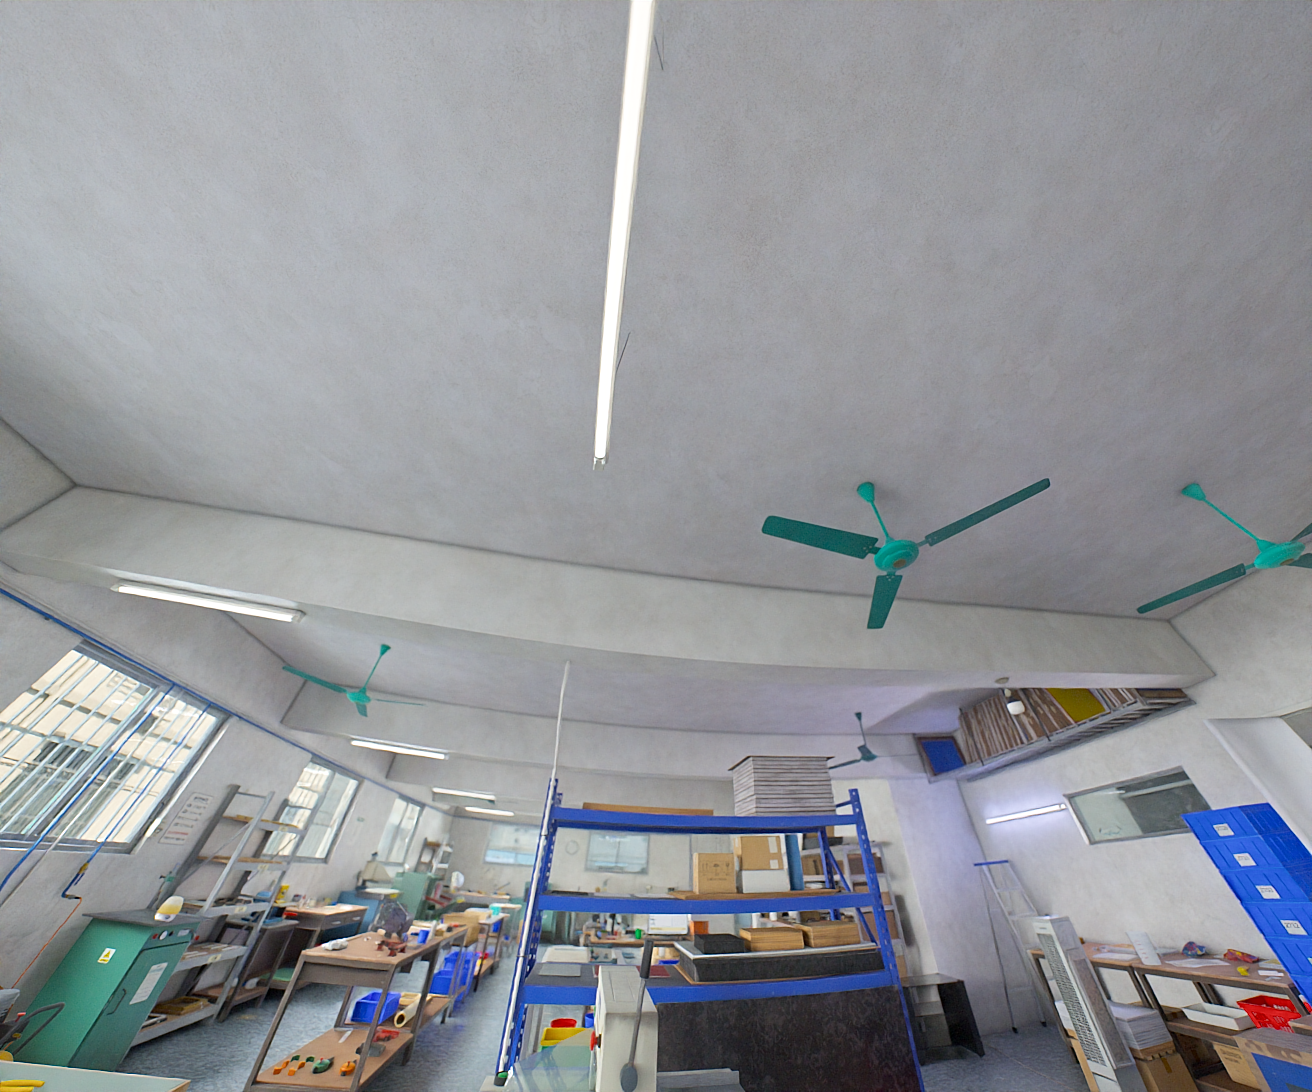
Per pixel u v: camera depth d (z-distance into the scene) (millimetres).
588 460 1981
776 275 1378
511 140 1090
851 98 1010
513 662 3671
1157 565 2585
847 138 1079
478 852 9285
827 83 989
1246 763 2070
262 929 3353
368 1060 2329
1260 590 2615
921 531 2316
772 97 1018
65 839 2176
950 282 1357
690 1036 1444
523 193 1194
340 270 1333
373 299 1414
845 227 1255
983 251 1275
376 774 6081
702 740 4954
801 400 1735
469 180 1161
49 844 2089
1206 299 1318
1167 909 2748
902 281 1368
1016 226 1211
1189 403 1646
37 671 2000
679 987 1568
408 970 2771
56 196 1095
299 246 1266
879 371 1624
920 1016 3038
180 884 2856
